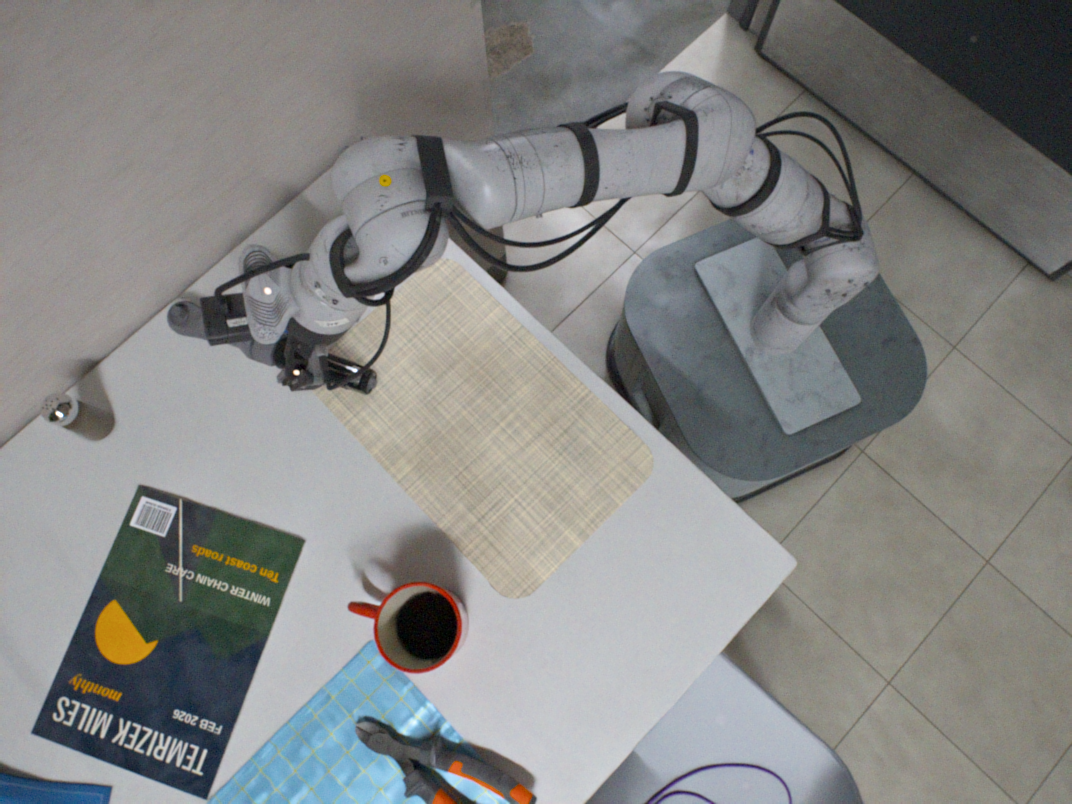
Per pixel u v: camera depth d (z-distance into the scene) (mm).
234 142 772
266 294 646
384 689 744
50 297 734
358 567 777
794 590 1472
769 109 1760
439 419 815
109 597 766
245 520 786
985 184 1577
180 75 664
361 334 842
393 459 804
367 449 807
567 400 819
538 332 842
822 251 982
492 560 775
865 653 1439
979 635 1445
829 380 1262
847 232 909
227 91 717
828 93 1719
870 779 1380
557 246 1673
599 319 1626
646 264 1333
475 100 1057
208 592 766
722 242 1342
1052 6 1219
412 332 842
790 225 833
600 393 823
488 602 766
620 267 1657
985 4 1301
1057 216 1500
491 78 1791
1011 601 1461
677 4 1842
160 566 774
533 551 777
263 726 737
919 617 1455
